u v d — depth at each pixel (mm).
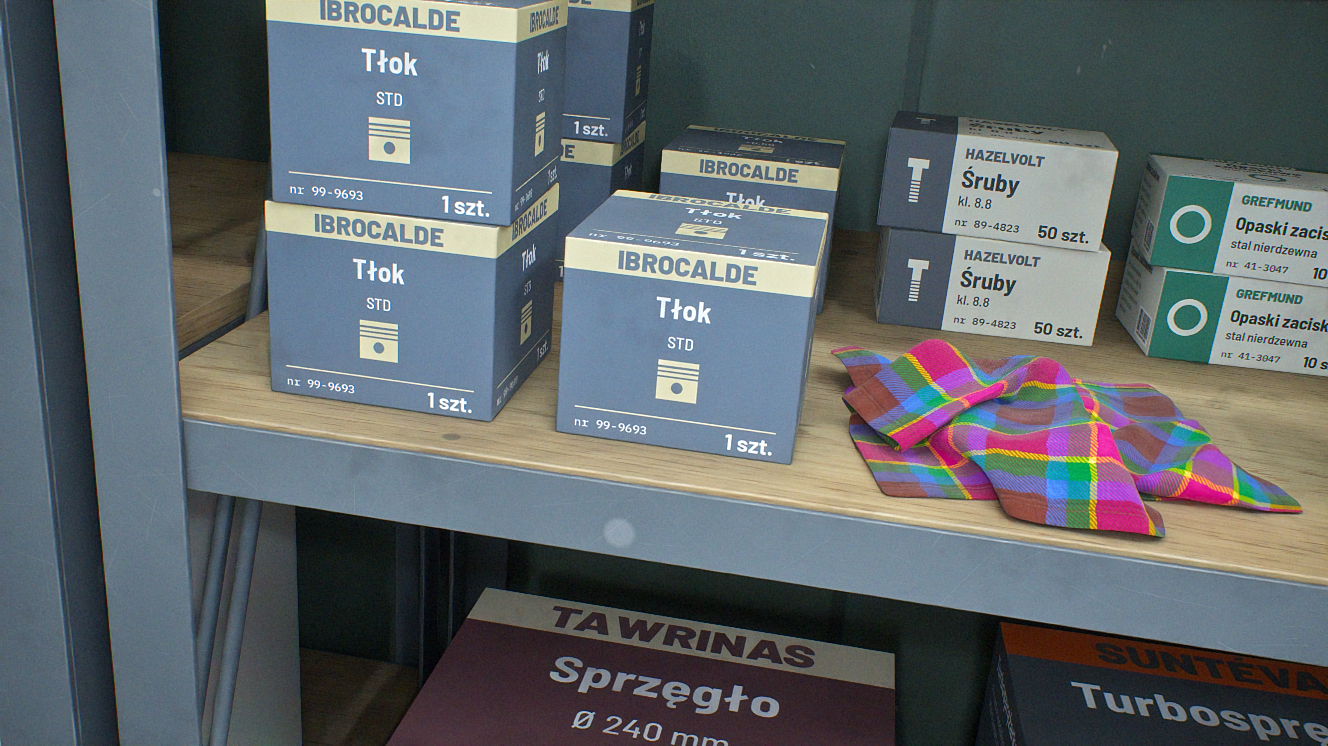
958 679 1062
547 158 553
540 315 583
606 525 488
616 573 1090
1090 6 870
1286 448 566
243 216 819
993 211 672
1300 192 641
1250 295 662
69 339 525
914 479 496
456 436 507
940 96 908
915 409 523
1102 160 651
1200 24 861
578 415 514
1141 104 885
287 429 504
